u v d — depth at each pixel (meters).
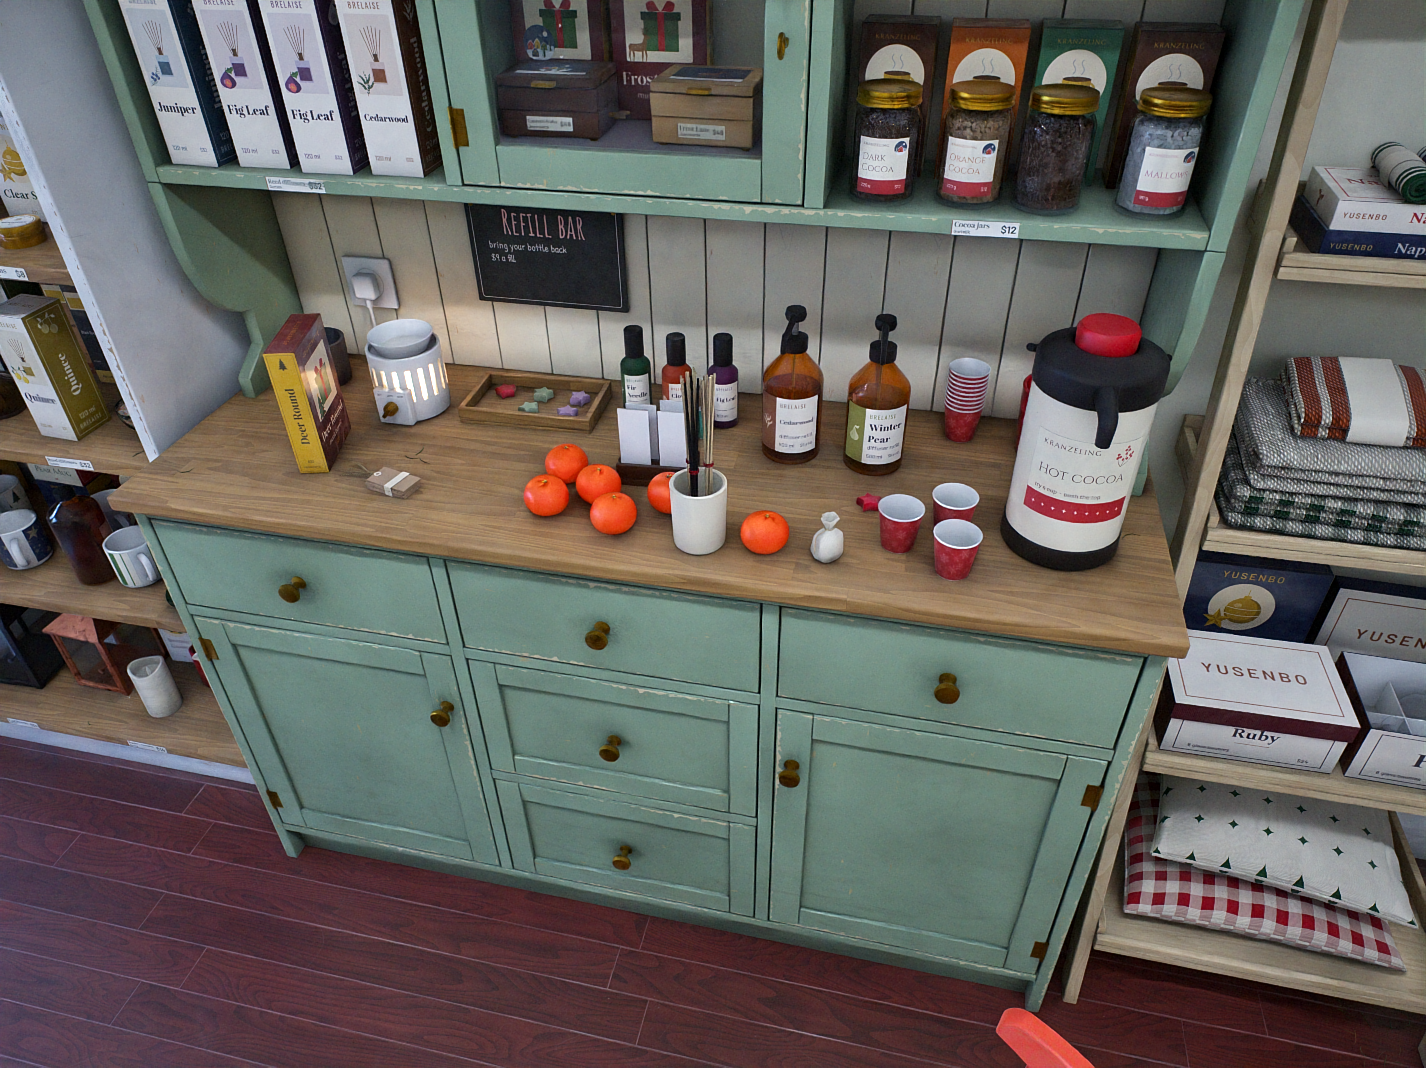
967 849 1.444
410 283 1.607
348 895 1.836
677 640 1.316
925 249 1.383
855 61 1.262
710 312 1.516
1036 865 1.419
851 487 1.367
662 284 1.506
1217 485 1.344
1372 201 1.096
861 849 1.501
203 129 1.300
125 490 1.389
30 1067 1.597
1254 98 0.998
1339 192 1.118
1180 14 1.154
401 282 1.610
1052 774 1.304
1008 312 1.437
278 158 1.312
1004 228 1.128
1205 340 1.397
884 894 1.555
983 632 1.189
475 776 1.606
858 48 1.252
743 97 1.157
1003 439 1.461
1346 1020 1.624
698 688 1.362
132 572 1.798
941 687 1.218
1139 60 1.115
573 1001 1.668
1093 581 1.198
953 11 1.204
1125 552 1.242
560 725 1.490
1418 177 1.071
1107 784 1.292
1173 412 1.470
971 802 1.382
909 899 1.547
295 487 1.389
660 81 1.173
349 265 1.602
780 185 1.157
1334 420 1.215
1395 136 1.200
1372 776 1.390
